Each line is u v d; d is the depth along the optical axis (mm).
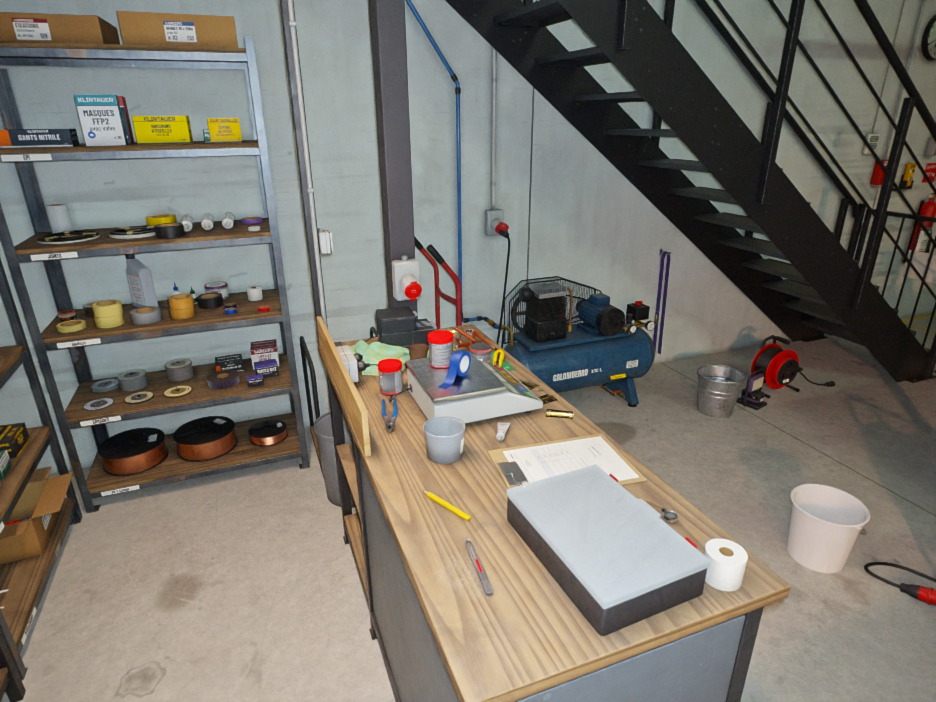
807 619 2128
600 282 3896
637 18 2395
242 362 3034
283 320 2759
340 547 2509
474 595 1054
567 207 3606
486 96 3183
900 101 4303
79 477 2673
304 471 3053
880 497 2800
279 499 2830
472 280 3546
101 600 2244
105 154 2278
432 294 3482
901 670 1930
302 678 1923
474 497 1326
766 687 1877
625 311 4061
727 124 2740
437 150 3190
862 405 3685
